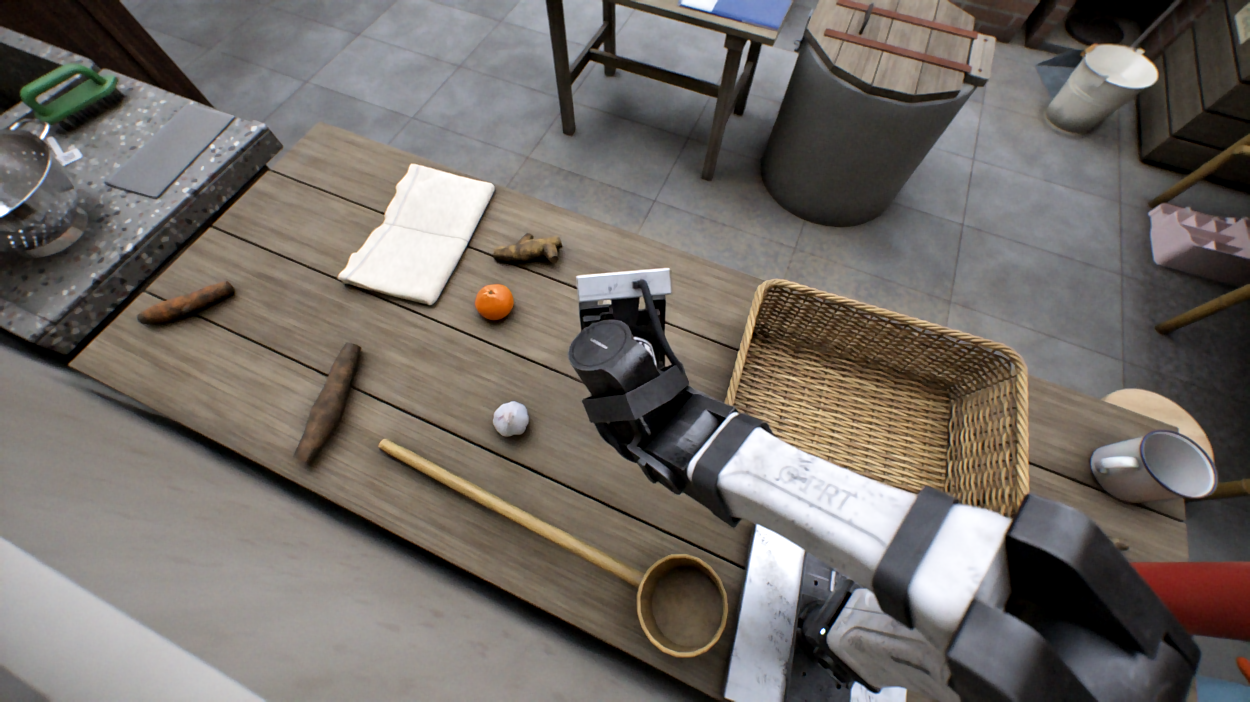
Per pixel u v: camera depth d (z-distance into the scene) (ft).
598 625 1.911
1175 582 1.712
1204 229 5.848
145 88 3.396
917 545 0.756
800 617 1.837
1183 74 6.526
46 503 0.926
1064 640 0.737
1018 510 0.725
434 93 7.212
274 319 2.491
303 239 2.714
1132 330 5.589
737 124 7.001
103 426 1.796
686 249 6.017
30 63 3.645
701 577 1.935
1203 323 5.642
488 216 2.803
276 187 2.878
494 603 2.006
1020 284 5.849
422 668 1.002
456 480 2.026
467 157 6.653
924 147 5.157
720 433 1.142
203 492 1.548
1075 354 5.446
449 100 7.150
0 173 2.756
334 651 0.889
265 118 6.938
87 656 0.669
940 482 2.156
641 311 1.569
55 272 2.722
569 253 2.695
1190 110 6.164
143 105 3.321
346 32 7.823
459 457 2.193
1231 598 1.545
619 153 6.720
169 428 2.454
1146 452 2.168
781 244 6.068
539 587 1.967
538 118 7.006
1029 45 7.820
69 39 5.122
